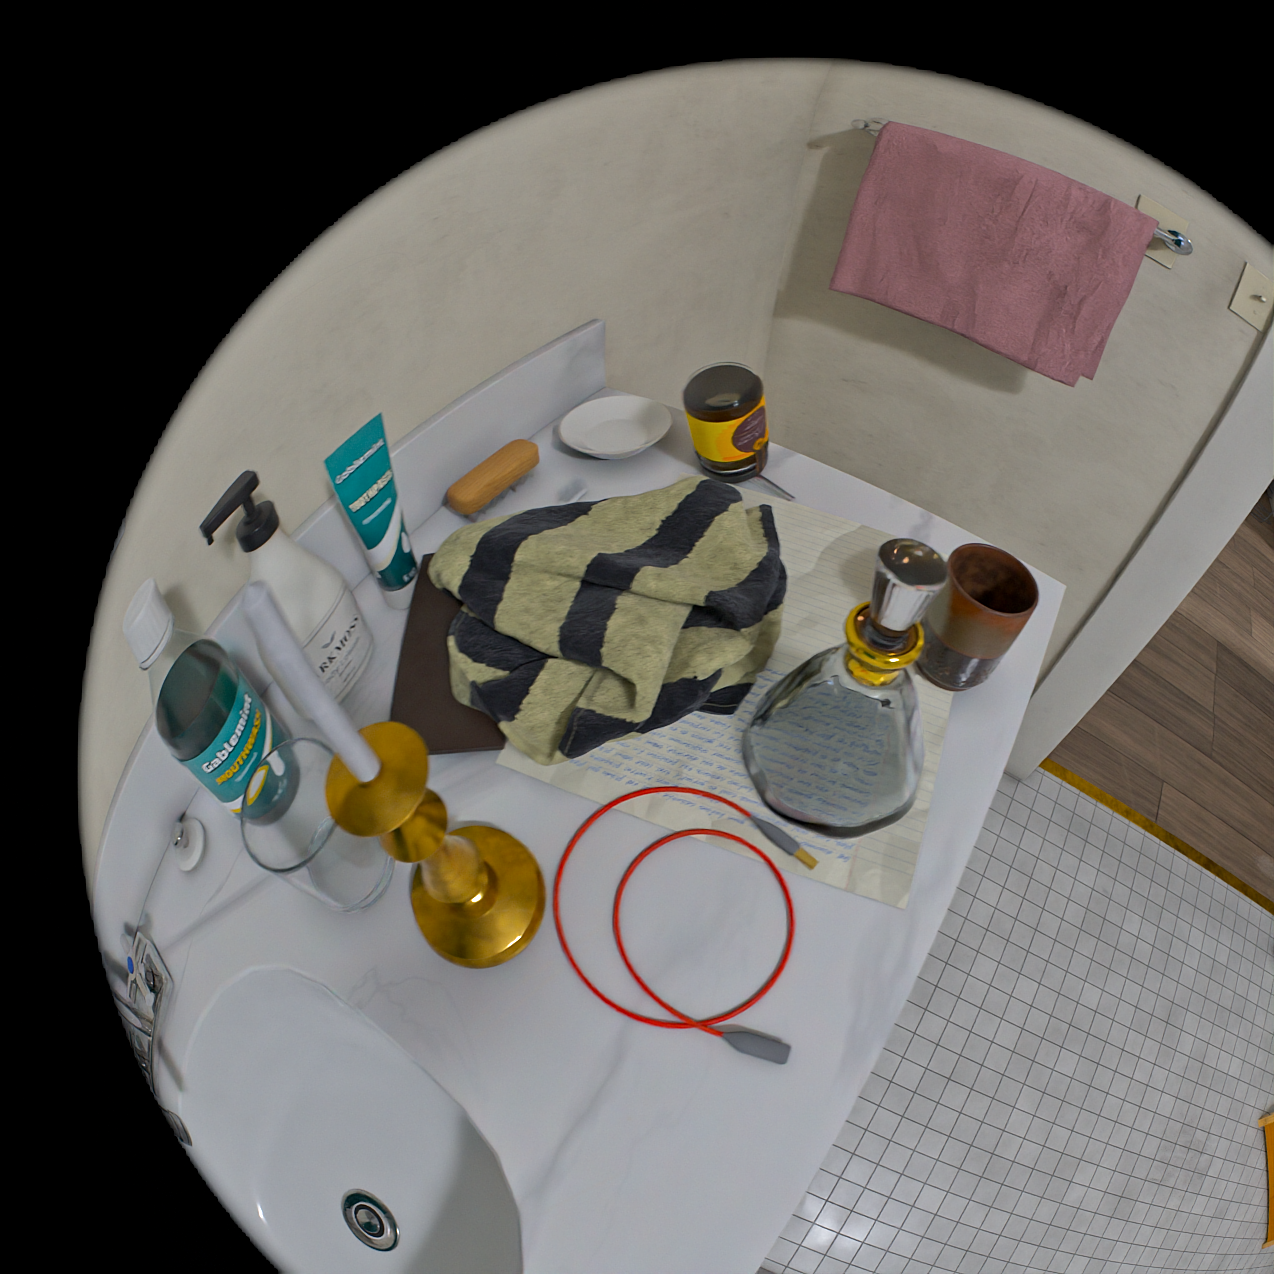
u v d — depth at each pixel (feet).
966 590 1.506
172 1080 0.744
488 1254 1.168
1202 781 5.137
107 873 0.725
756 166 1.748
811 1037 1.167
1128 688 5.467
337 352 0.955
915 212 1.822
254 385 0.755
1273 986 4.297
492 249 1.152
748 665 1.442
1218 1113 3.737
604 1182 0.979
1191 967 4.293
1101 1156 3.552
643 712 1.282
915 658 1.056
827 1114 1.101
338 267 0.716
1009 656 1.667
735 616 1.343
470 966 1.110
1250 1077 3.893
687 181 1.547
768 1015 1.175
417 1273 1.080
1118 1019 4.039
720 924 1.242
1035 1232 3.267
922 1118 3.599
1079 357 2.080
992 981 4.069
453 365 1.371
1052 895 4.415
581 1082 1.061
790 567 1.686
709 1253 0.942
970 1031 3.895
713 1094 1.091
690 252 1.920
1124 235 1.458
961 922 4.231
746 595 1.418
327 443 1.128
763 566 1.497
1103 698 5.349
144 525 0.606
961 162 1.492
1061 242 1.654
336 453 0.993
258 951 1.016
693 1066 1.110
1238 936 4.473
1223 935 4.459
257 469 0.944
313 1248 0.973
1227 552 7.102
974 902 4.310
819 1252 3.118
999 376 2.594
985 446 2.957
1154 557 2.862
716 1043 1.136
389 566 1.321
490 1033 1.070
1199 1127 3.678
